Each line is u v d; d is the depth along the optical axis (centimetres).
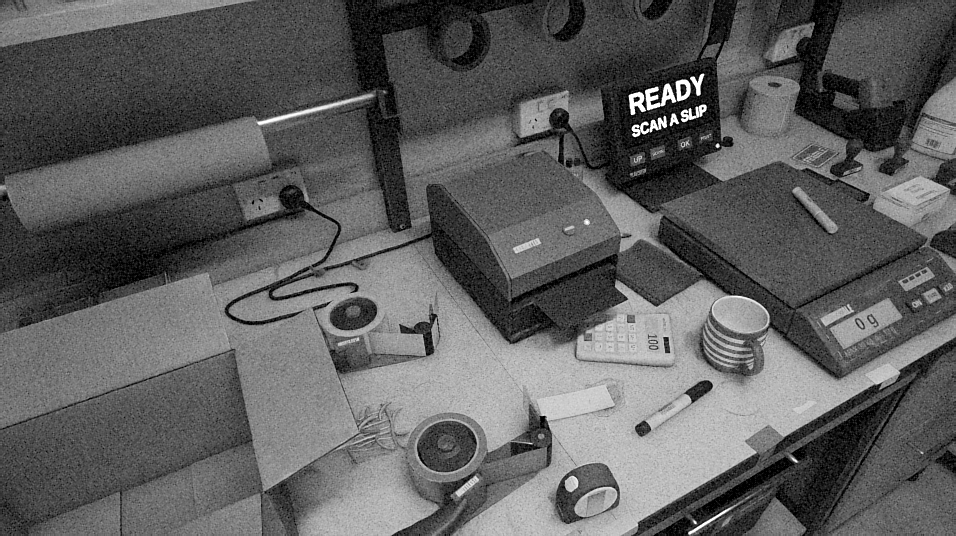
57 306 98.0
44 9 56.0
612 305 90.6
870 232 99.8
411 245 118.0
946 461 173.9
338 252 117.6
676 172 130.2
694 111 123.5
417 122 115.5
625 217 121.4
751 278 96.1
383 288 108.5
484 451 75.1
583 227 93.5
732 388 87.2
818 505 136.1
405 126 114.8
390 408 87.8
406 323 101.2
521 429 83.7
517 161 103.8
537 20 105.5
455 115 118.5
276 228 111.3
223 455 82.1
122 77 88.7
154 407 73.6
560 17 117.4
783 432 81.1
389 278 110.6
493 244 89.2
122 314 73.0
